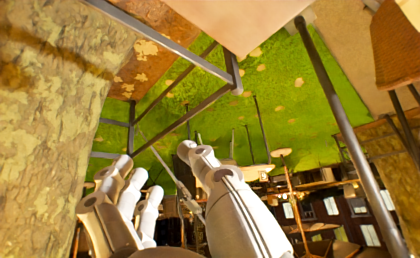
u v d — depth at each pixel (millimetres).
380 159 3257
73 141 720
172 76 1503
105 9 448
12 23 623
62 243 629
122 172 142
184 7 275
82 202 112
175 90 1676
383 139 3207
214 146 3221
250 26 318
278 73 1640
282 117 2498
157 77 1472
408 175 2948
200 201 2913
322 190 7930
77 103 757
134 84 1509
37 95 643
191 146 150
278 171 6582
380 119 2982
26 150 585
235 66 790
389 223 698
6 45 609
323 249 3873
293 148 4014
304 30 1098
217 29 315
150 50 1225
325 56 1521
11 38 618
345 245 3615
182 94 1745
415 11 496
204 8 280
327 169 7215
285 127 2815
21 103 602
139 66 1345
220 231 70
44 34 695
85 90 800
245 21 308
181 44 1218
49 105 659
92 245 95
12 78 597
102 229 93
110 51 914
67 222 656
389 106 2573
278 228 73
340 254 3426
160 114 2039
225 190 88
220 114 2205
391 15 635
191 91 1721
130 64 1318
